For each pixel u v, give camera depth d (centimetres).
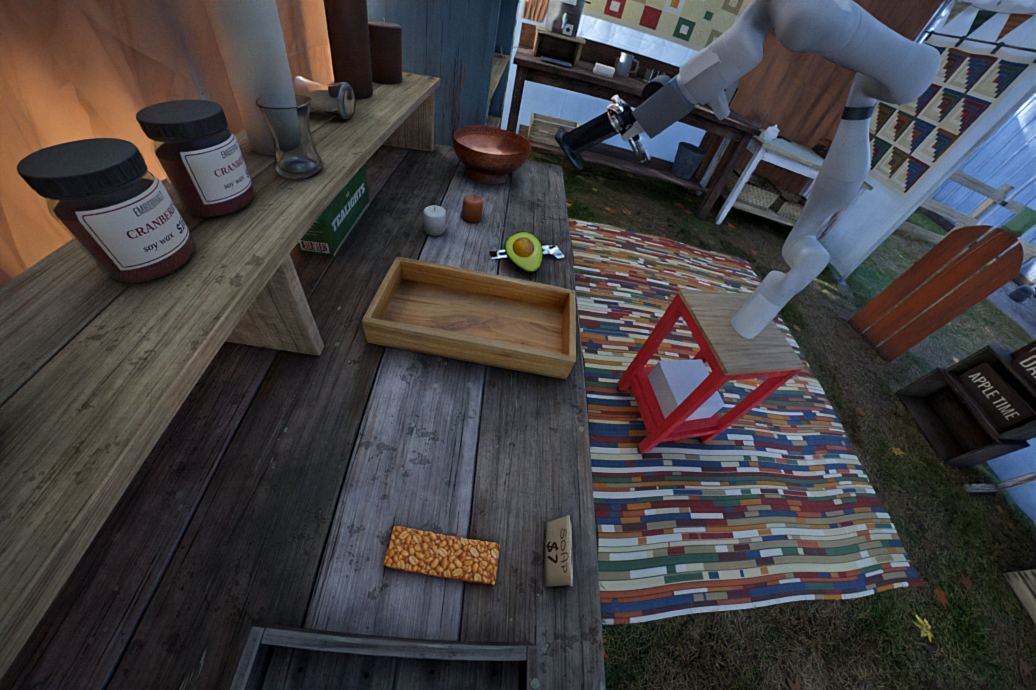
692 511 119.7
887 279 315.3
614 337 168.7
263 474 35.9
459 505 39.2
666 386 124.8
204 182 29.6
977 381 155.4
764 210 288.3
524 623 32.5
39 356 19.9
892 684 90.4
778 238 304.5
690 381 126.5
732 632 95.2
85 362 20.5
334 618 29.3
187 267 28.0
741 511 122.8
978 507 146.2
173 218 25.6
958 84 189.6
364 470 39.2
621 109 60.3
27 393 18.3
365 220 69.5
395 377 48.1
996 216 524.2
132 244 23.1
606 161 257.7
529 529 39.0
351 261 60.9
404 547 33.7
